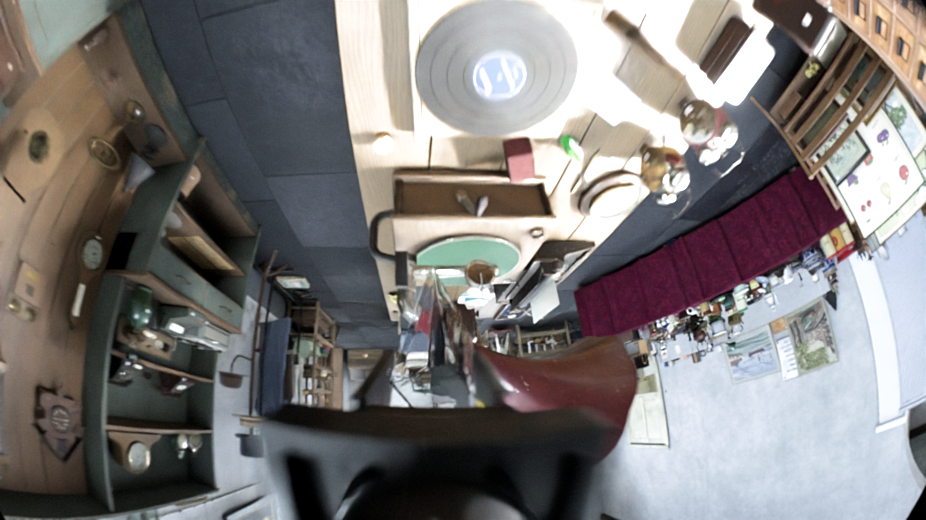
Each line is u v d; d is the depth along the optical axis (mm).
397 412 90
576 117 509
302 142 1386
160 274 899
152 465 759
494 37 348
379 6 313
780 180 1693
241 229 1815
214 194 1462
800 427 1523
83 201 604
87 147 580
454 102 445
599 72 418
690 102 427
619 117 503
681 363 4038
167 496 667
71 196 526
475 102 447
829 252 1218
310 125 1301
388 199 689
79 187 569
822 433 1148
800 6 131
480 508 53
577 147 558
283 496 58
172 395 1067
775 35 699
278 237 2135
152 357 1048
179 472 948
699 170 1753
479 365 142
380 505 53
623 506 4505
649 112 488
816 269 1436
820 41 130
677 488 3285
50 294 401
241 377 1717
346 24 328
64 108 381
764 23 246
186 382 1127
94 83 514
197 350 1445
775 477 1561
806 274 1877
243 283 1729
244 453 1505
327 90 1149
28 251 290
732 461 2422
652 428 4377
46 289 380
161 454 868
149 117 812
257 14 759
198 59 826
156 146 943
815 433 1255
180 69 827
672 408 4030
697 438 3273
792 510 984
